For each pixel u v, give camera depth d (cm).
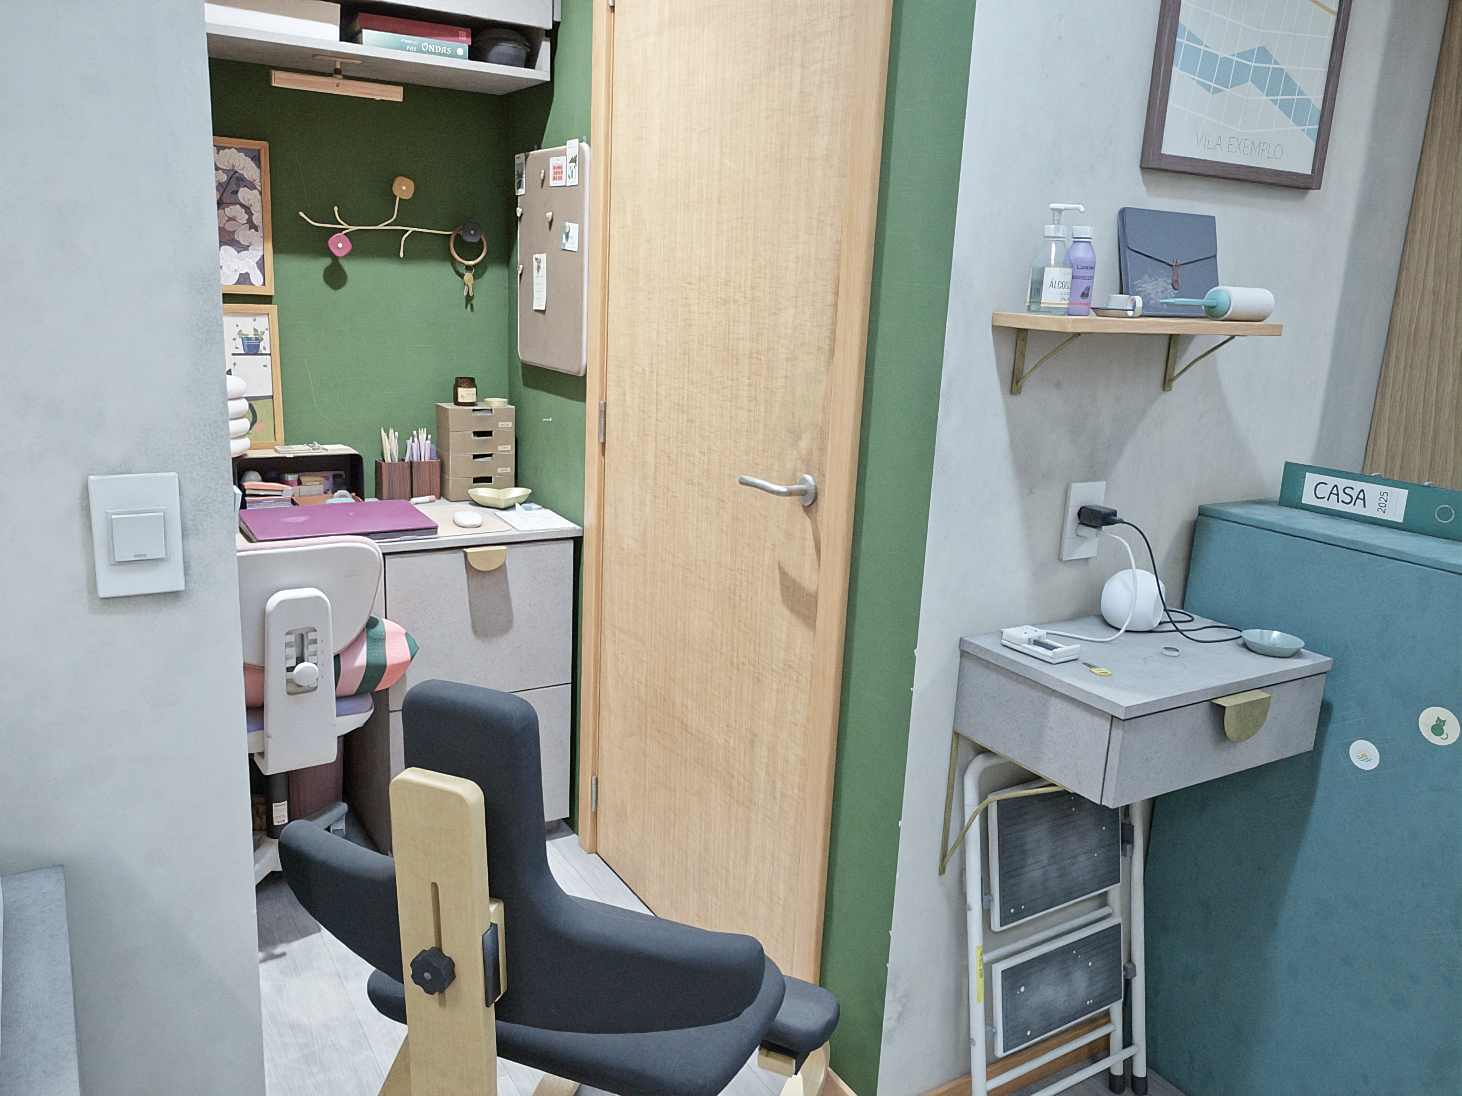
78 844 109.9
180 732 112.5
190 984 118.7
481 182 278.2
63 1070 82.3
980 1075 174.7
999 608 169.8
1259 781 181.3
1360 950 169.4
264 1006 210.5
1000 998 177.0
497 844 112.5
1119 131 160.5
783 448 188.0
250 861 119.1
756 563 198.1
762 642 198.5
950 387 154.8
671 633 227.6
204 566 110.1
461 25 256.9
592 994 114.7
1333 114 184.3
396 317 274.9
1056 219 148.8
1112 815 188.8
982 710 164.2
